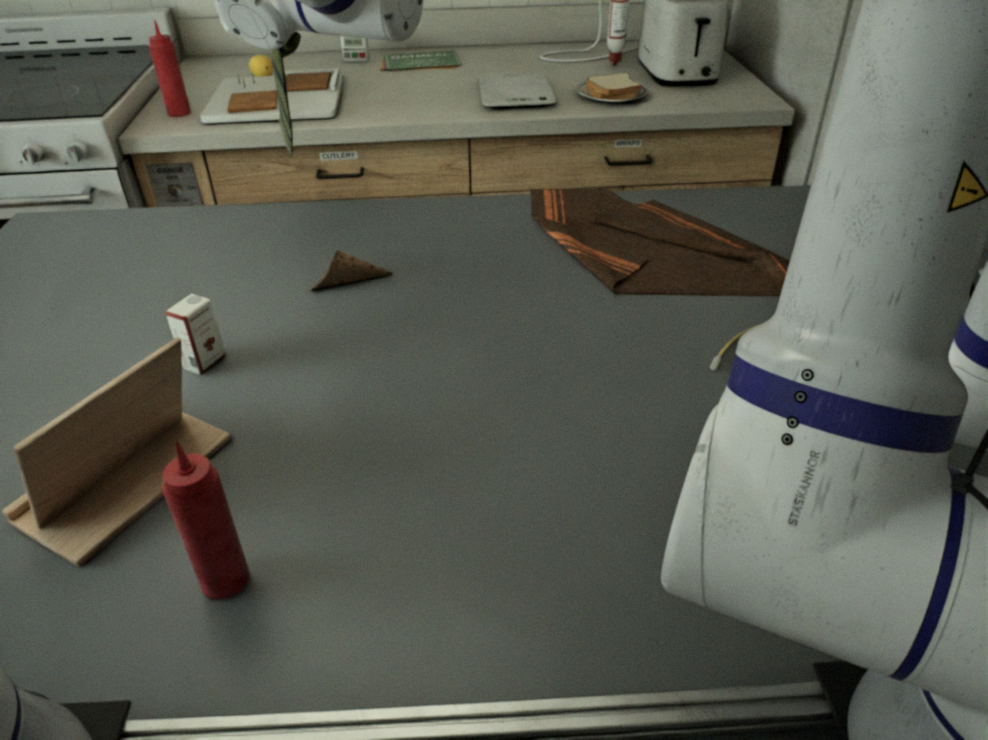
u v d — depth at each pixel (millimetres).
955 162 457
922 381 475
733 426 539
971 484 482
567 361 1133
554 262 1366
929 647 478
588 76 1932
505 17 2130
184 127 1679
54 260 1395
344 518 896
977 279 1306
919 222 467
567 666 742
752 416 521
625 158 1802
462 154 1762
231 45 2113
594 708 678
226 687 728
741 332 1179
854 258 486
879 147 474
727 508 520
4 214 1679
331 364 1134
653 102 1770
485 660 748
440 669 741
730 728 679
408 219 1507
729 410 548
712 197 1571
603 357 1140
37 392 1089
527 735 665
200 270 1358
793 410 496
